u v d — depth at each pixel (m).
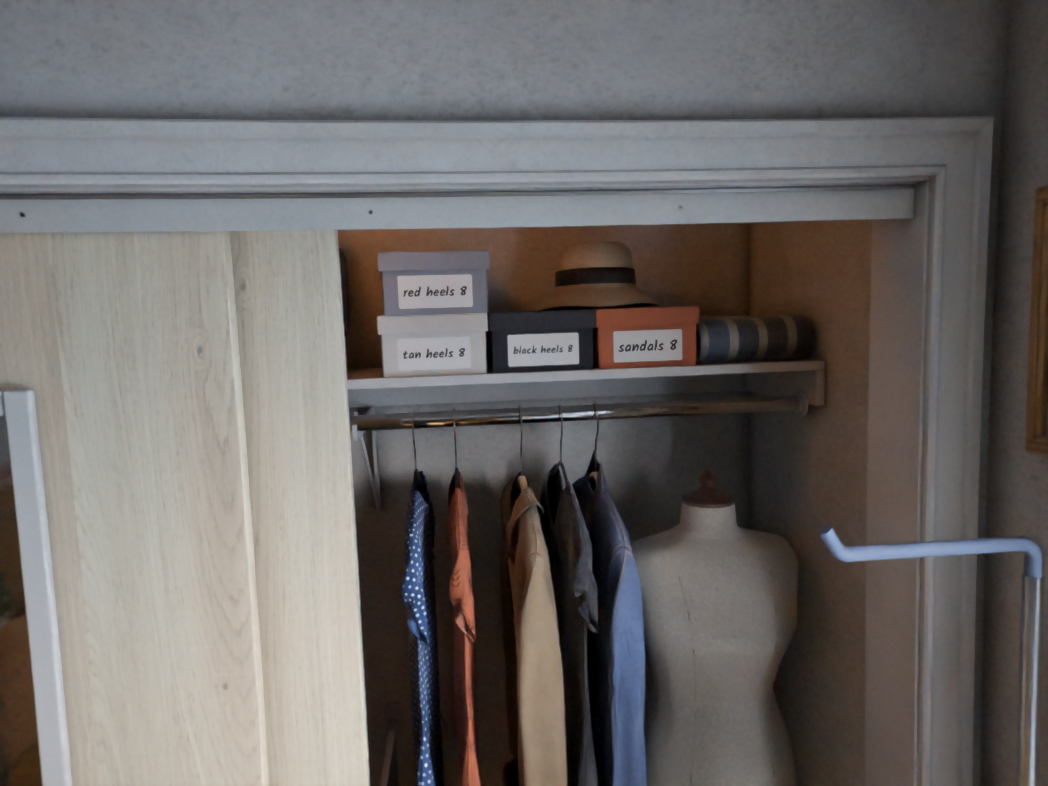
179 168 0.814
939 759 0.998
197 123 0.802
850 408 1.302
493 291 1.650
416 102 0.845
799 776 1.578
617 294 1.369
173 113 0.818
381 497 1.670
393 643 1.708
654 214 0.912
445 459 1.677
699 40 0.875
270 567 0.950
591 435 1.711
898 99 0.910
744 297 1.718
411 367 1.306
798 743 1.574
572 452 1.710
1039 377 0.850
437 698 1.383
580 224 0.903
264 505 0.941
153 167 0.810
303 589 0.958
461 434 1.676
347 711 0.982
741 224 1.699
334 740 0.984
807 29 0.888
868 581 1.096
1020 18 0.895
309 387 0.932
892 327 1.008
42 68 0.799
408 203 0.877
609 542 1.218
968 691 0.983
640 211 0.910
